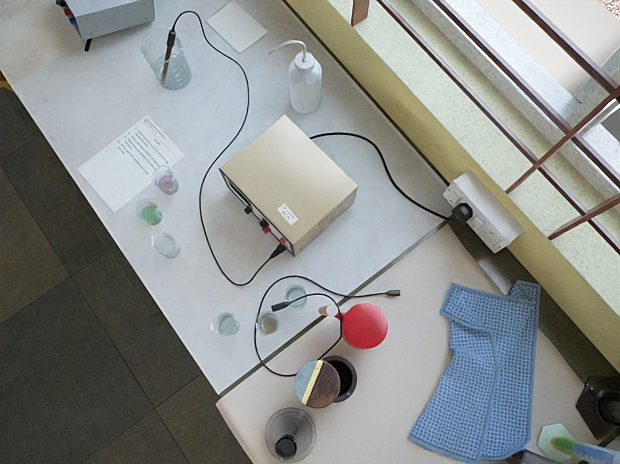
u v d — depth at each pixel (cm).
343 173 99.3
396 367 100.6
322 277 105.6
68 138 114.6
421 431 95.9
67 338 175.4
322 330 102.6
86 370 172.4
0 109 200.6
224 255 106.9
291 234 95.7
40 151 195.5
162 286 105.0
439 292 104.8
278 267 106.2
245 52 121.1
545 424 97.6
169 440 166.1
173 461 164.3
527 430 96.5
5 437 166.3
